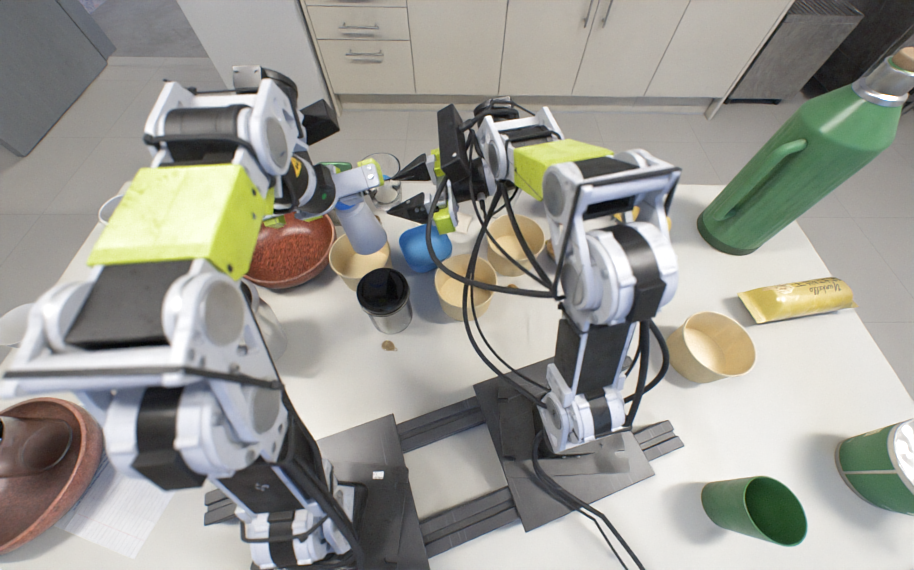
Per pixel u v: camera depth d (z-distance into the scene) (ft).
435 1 5.402
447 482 1.705
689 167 6.498
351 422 1.839
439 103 7.086
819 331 2.153
